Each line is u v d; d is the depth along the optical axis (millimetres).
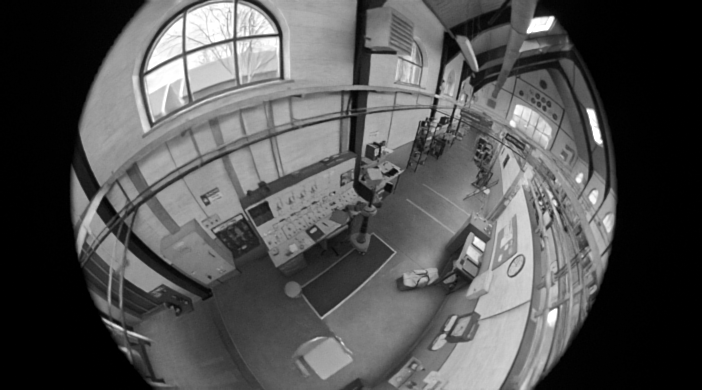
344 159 2527
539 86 4279
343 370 1319
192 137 1024
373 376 1213
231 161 1473
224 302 1887
